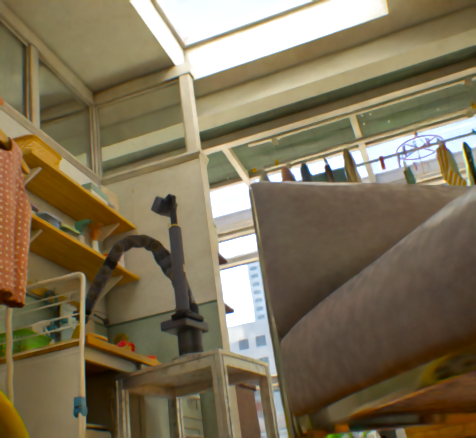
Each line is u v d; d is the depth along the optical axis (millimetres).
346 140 5386
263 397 2508
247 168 5592
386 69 4089
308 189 1168
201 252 3466
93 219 3468
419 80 4726
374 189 1185
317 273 1072
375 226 1108
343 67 4057
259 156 5448
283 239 1110
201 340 2533
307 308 1060
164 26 4000
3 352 2434
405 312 724
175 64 4015
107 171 5369
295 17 4082
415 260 719
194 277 3425
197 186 3628
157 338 3367
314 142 5356
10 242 2141
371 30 3979
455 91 4978
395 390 768
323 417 929
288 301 1068
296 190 1164
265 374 2528
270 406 2483
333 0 4031
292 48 4025
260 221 1142
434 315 680
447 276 660
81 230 3277
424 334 697
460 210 666
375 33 4010
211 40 4240
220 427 2157
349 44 4068
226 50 4169
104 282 2662
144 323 3424
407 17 3921
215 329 3279
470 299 631
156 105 4369
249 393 3500
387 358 761
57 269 3162
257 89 4213
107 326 3491
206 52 4218
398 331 737
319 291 1063
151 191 3718
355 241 1092
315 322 936
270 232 1124
